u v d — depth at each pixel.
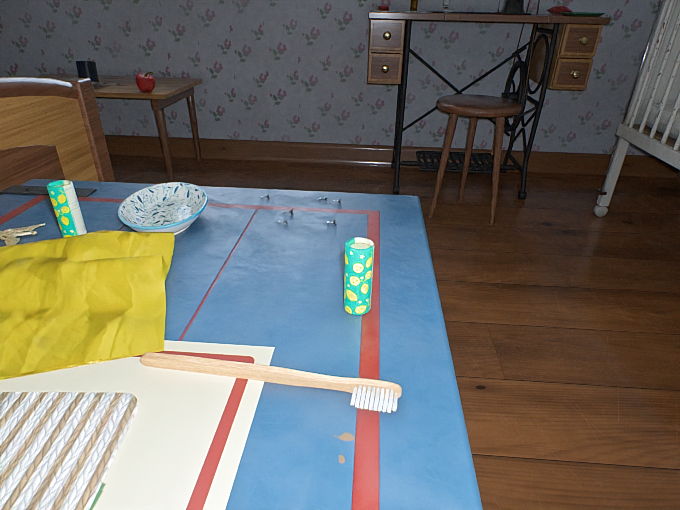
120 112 2.492
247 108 2.432
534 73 2.081
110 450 0.266
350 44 2.242
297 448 0.273
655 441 0.944
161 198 0.589
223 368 0.319
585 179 2.381
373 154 2.491
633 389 1.072
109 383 0.316
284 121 2.452
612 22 2.115
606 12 2.098
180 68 2.356
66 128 0.928
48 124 0.876
